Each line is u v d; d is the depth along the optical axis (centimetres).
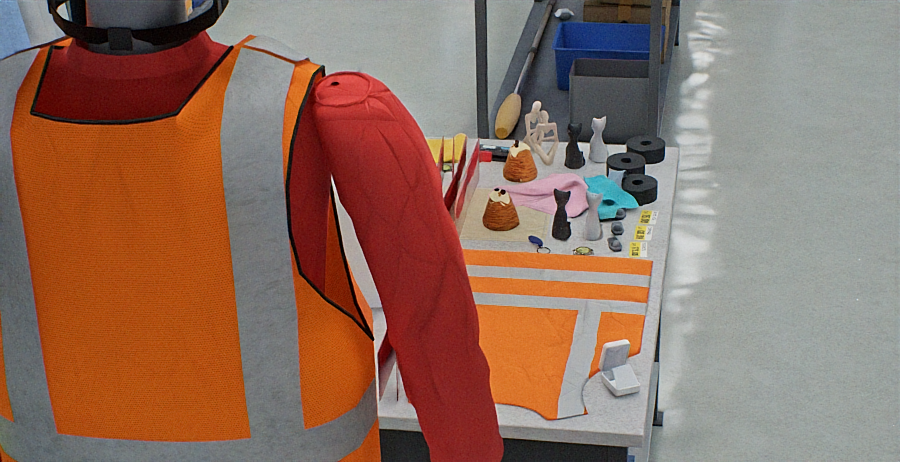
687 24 726.0
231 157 151.6
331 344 164.3
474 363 170.4
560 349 329.2
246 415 162.7
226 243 154.9
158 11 154.2
